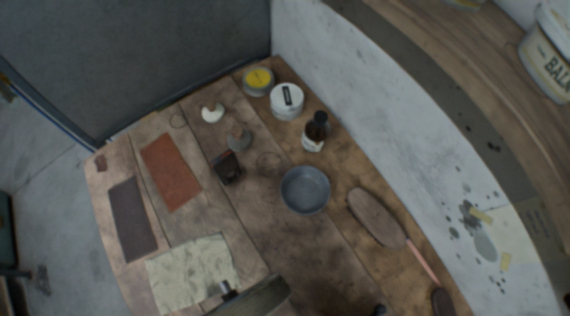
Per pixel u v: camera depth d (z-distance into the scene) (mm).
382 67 380
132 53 463
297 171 532
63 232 1274
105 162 561
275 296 252
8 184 1403
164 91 613
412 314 411
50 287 1101
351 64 450
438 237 445
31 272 1117
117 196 523
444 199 386
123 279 444
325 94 604
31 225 1273
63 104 432
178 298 434
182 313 422
